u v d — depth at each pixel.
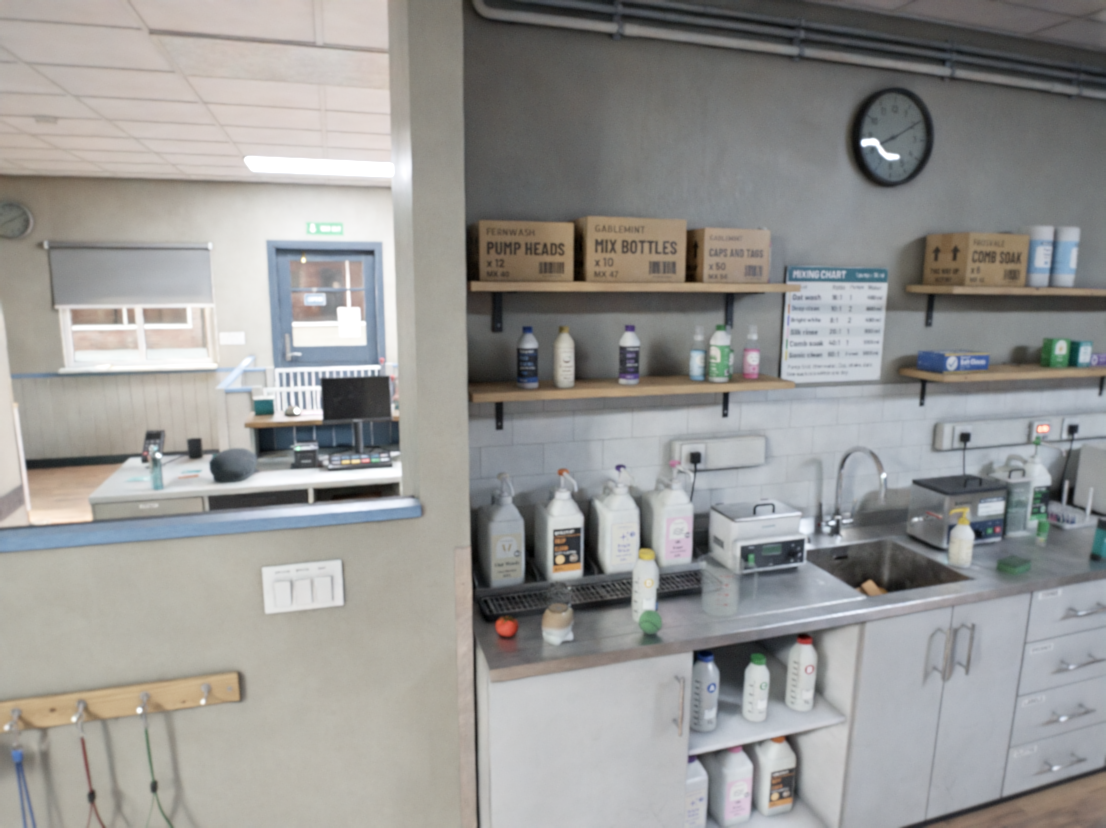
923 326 2.677
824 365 2.559
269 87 3.455
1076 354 2.740
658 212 2.281
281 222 7.076
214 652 1.685
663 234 2.078
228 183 6.872
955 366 2.532
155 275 6.806
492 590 2.080
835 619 2.017
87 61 2.996
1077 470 3.057
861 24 2.382
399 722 1.858
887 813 2.255
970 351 2.609
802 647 2.175
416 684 1.853
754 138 2.337
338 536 1.726
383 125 4.348
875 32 2.363
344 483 3.318
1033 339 2.857
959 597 2.151
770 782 2.295
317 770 1.813
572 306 2.250
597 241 2.026
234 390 5.128
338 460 3.508
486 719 1.803
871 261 2.556
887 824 2.264
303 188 7.082
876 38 2.408
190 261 6.878
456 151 1.653
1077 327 2.921
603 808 1.917
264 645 1.718
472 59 2.032
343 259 7.444
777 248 2.433
